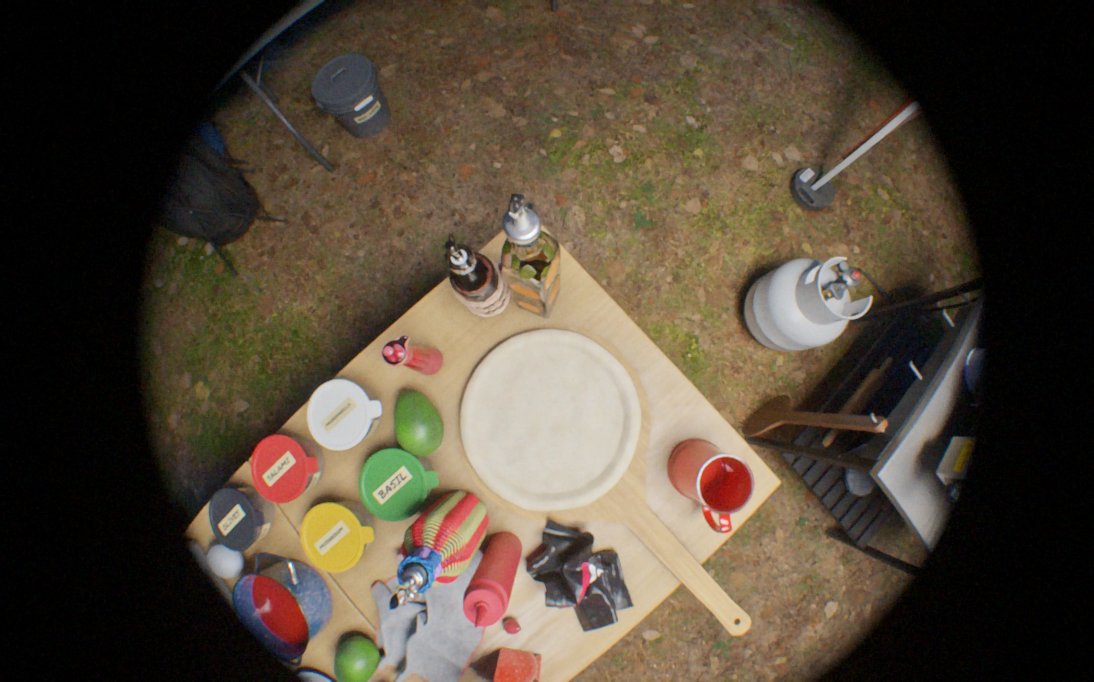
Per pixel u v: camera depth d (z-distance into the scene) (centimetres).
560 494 54.4
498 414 56.9
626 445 54.8
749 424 134.9
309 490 56.2
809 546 134.9
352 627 53.0
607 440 56.1
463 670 52.0
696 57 166.5
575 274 61.4
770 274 126.4
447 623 50.5
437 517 43.4
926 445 70.7
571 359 58.0
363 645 48.9
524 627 53.4
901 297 149.5
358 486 56.4
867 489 110.4
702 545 55.2
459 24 169.7
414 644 49.8
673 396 58.5
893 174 158.6
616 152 158.3
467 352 59.5
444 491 56.4
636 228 153.2
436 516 43.5
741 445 57.4
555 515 55.1
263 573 47.6
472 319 60.3
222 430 140.4
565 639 53.1
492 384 57.4
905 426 73.6
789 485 138.3
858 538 113.8
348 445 51.7
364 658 47.4
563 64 165.3
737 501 47.2
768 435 141.1
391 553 54.9
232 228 136.3
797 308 115.0
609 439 56.1
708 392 143.6
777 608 131.1
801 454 105.2
